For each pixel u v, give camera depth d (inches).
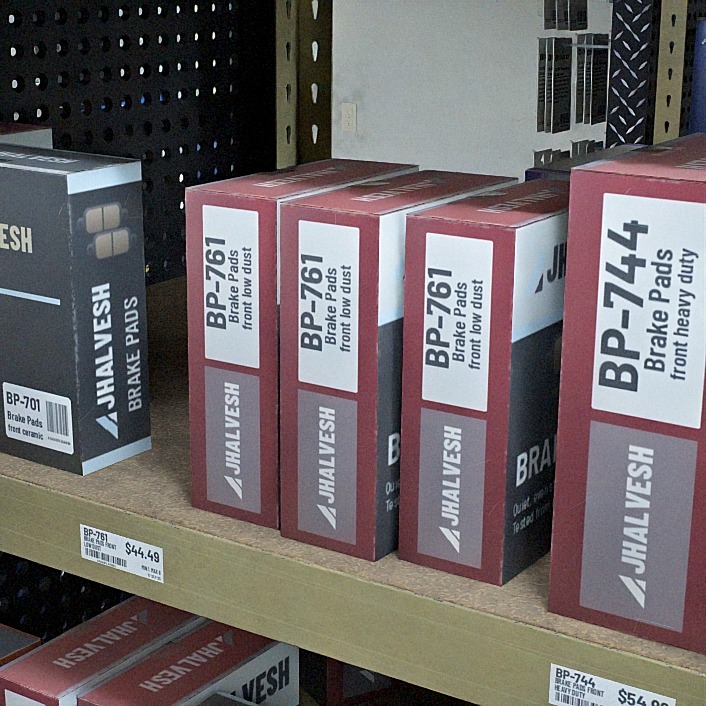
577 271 23.05
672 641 23.57
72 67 46.99
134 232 30.86
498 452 25.11
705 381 22.23
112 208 30.21
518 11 216.01
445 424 25.57
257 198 26.55
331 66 52.24
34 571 49.28
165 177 52.00
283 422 27.12
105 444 31.19
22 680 33.30
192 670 33.89
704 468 22.57
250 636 35.57
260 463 27.93
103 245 30.17
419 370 25.61
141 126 50.27
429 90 227.34
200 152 53.38
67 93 46.99
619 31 83.00
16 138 34.96
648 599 23.64
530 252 24.51
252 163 55.25
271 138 54.50
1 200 30.29
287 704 36.07
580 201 22.75
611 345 22.99
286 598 27.18
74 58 47.00
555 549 24.41
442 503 25.99
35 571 49.32
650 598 23.61
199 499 29.00
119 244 30.55
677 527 23.05
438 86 226.31
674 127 82.63
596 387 23.31
